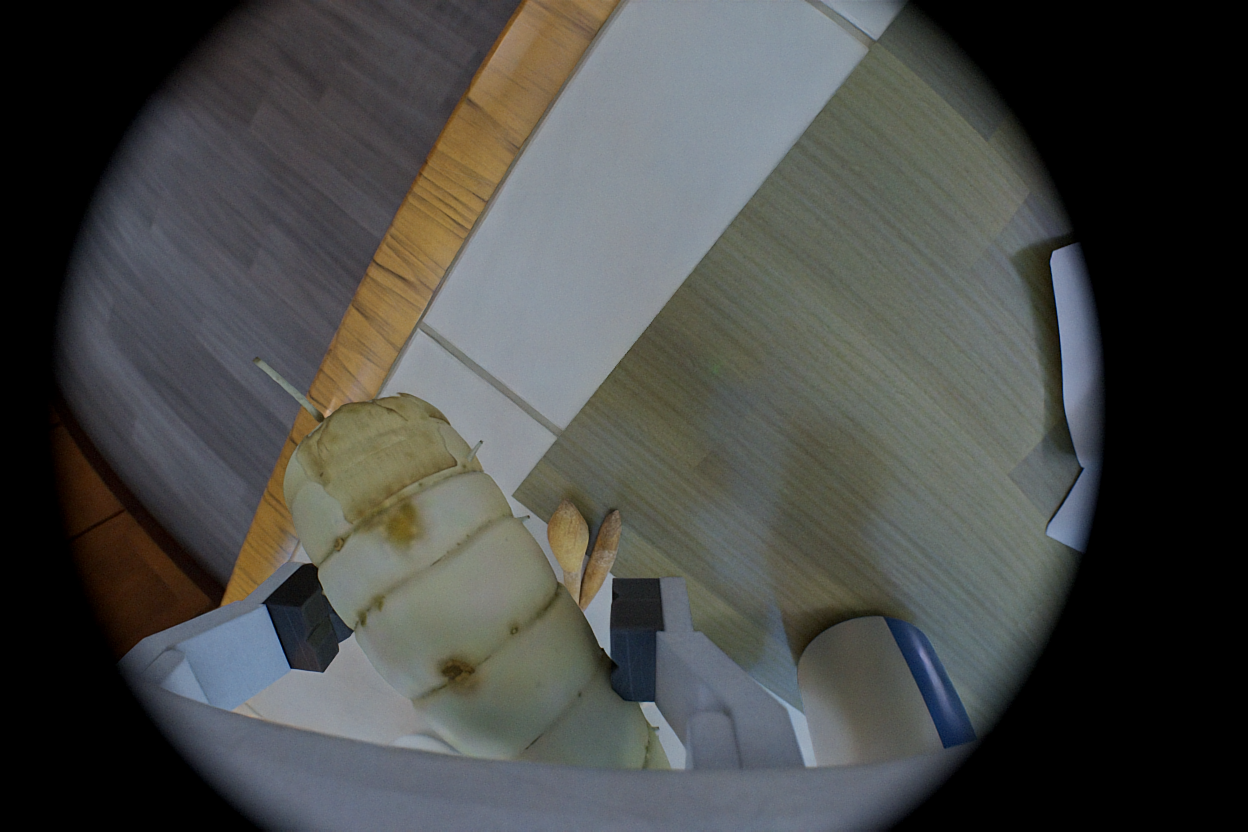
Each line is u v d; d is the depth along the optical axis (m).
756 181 0.166
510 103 0.176
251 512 1.356
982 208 0.149
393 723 0.308
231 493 1.354
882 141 0.152
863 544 0.196
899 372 0.173
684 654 0.070
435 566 0.075
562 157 0.179
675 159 0.170
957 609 0.194
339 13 0.876
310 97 0.945
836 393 0.181
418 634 0.072
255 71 0.952
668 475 0.207
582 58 0.168
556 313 0.197
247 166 1.026
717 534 0.210
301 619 0.086
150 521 1.485
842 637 0.193
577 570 0.216
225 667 0.079
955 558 0.188
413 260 0.204
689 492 0.207
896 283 0.164
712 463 0.201
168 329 1.229
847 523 0.195
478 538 0.080
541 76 0.171
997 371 0.164
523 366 0.208
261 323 1.144
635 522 0.217
